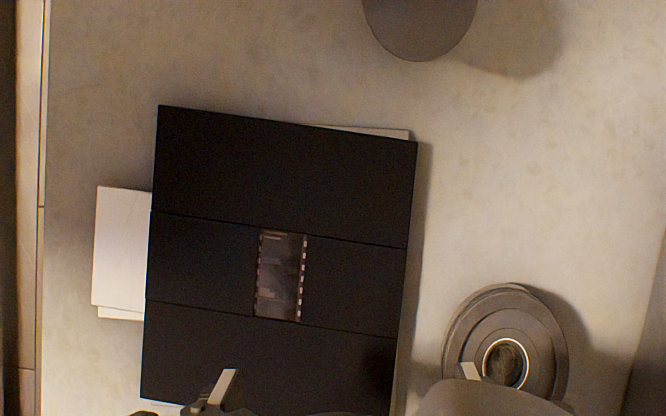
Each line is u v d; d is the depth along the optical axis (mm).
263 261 343
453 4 270
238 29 342
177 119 336
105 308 353
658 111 336
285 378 345
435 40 271
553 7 334
